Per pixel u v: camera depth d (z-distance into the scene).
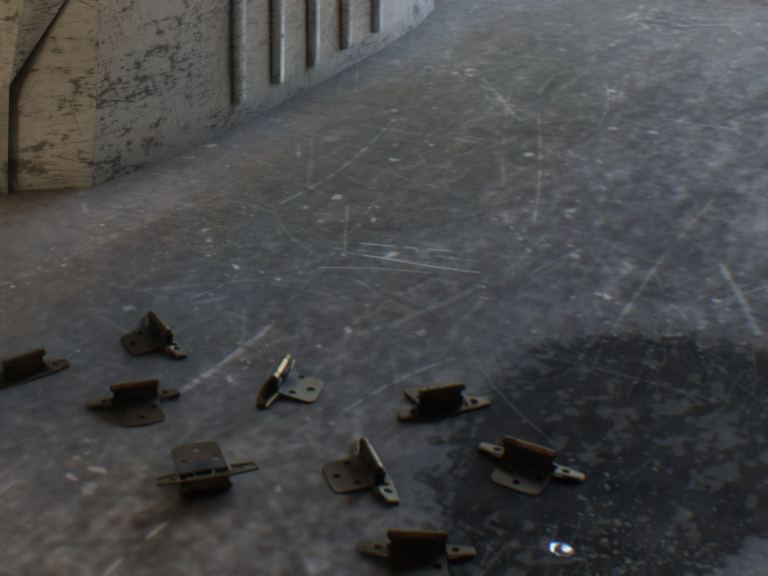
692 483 0.885
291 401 0.995
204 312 1.127
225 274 1.191
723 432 0.938
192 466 0.898
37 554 0.842
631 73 1.656
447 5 1.969
